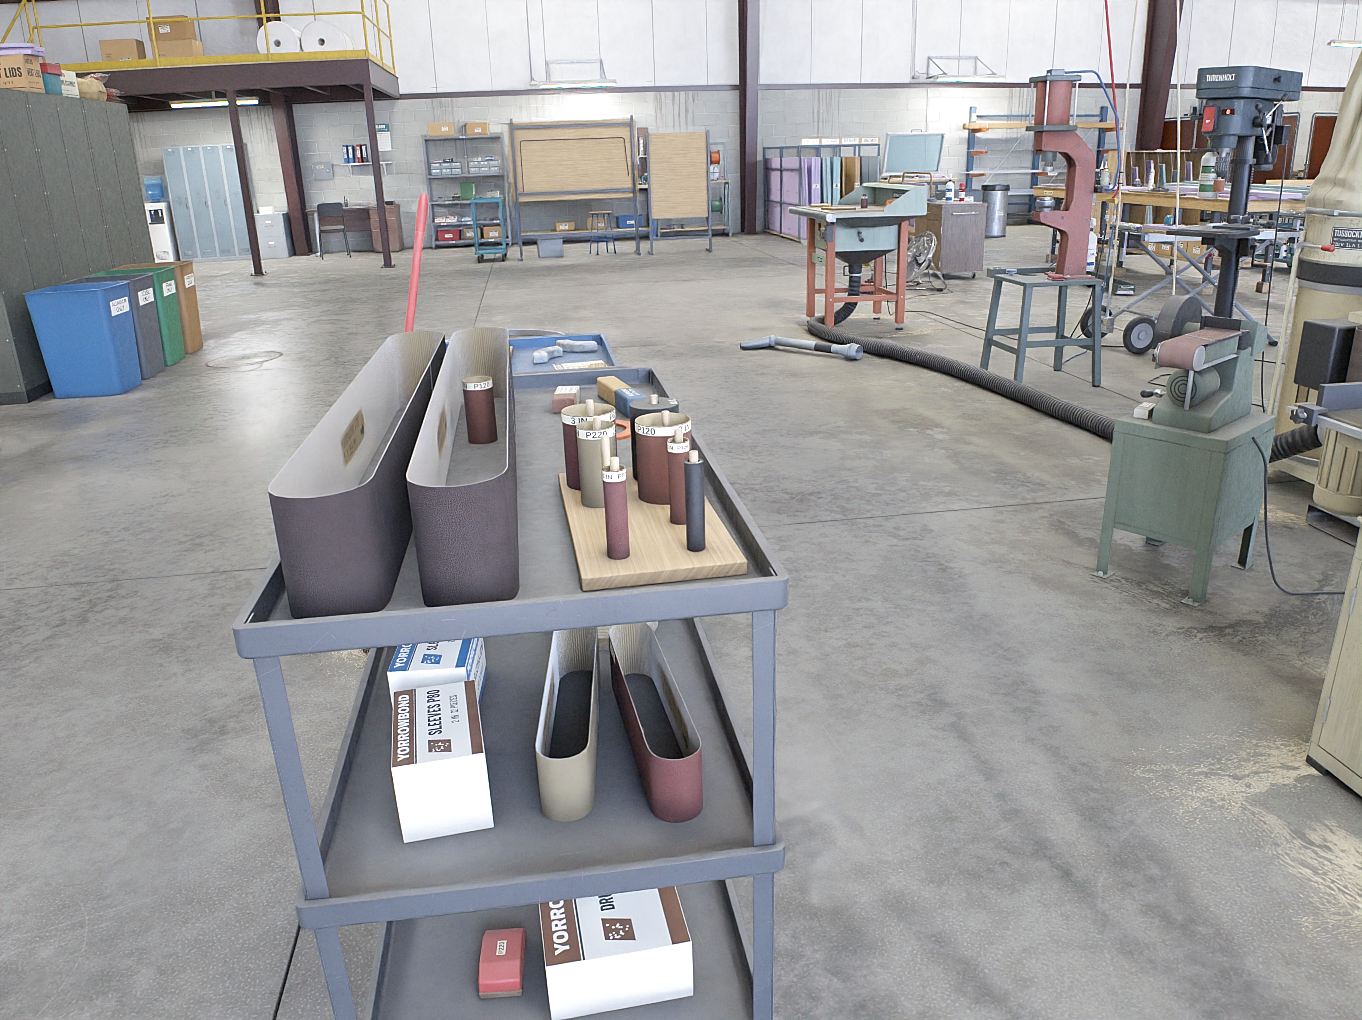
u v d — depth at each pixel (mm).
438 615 1025
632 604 1056
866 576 3246
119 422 5579
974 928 1759
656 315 8630
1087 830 2002
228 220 15463
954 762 2247
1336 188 3533
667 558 1183
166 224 15399
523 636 1838
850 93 16745
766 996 1303
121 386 6286
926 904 1822
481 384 1710
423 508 1059
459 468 1613
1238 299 8800
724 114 16548
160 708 2563
